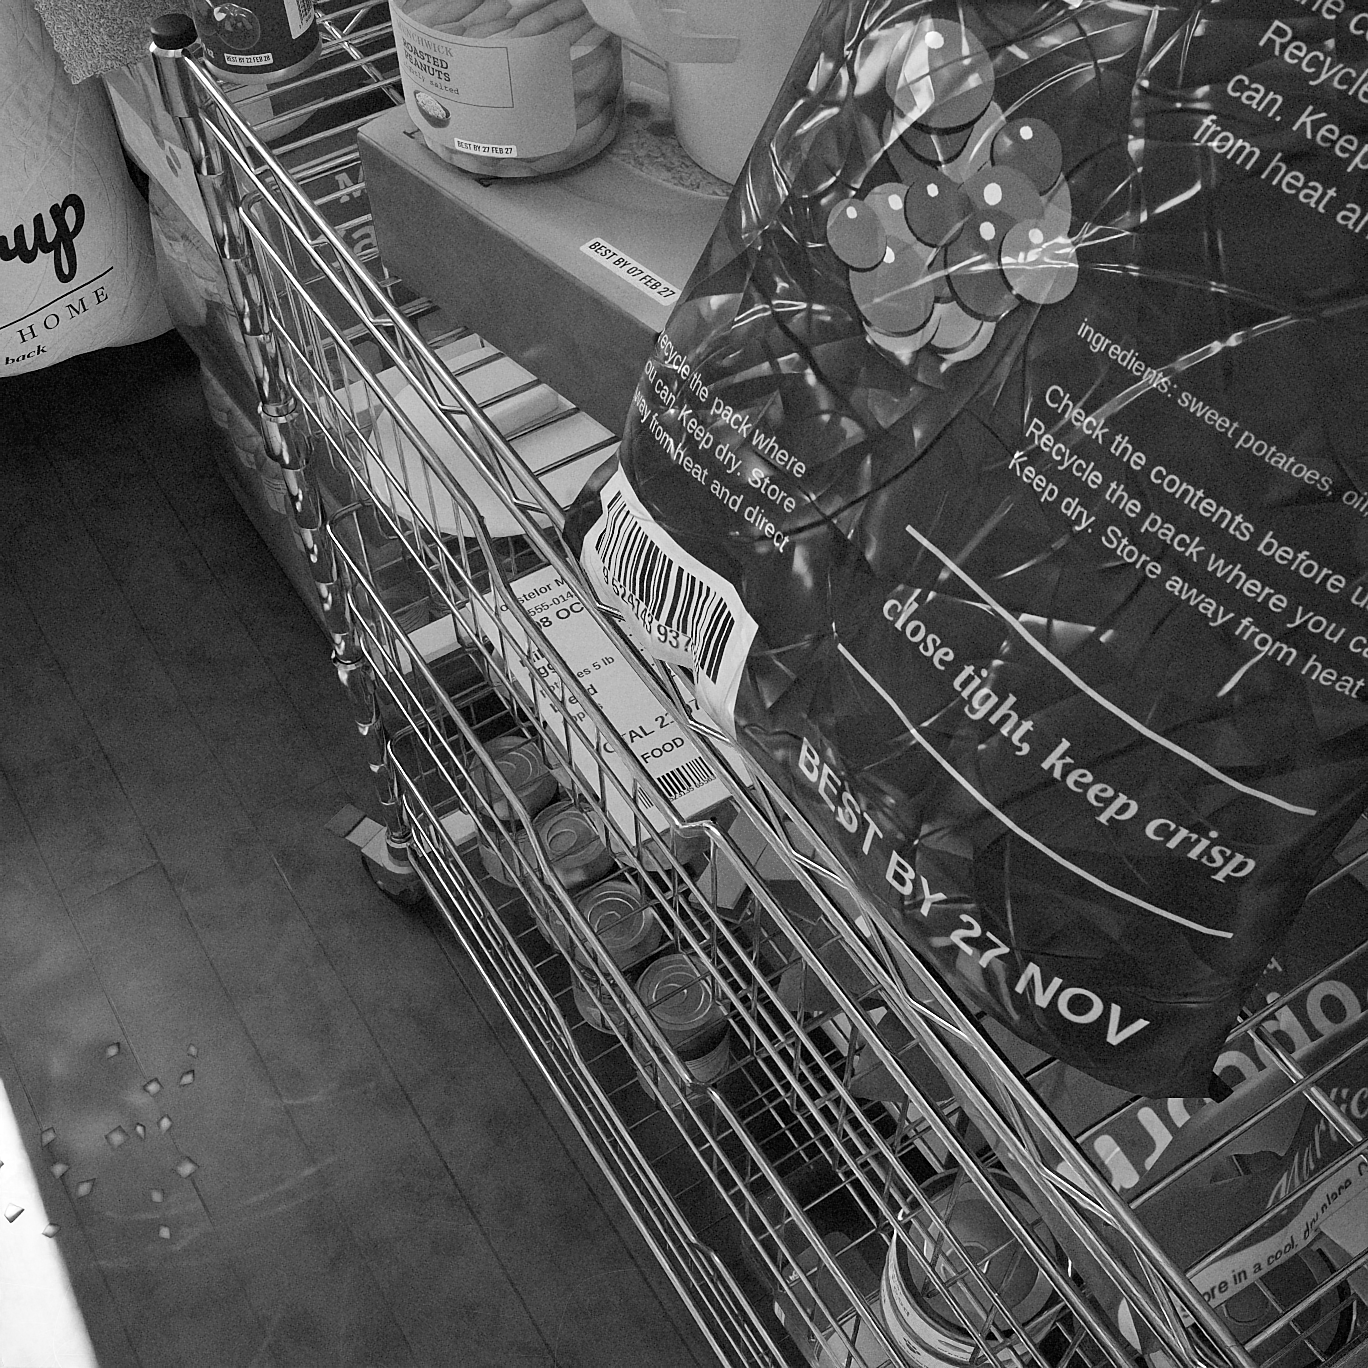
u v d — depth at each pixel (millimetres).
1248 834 387
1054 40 380
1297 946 674
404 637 930
